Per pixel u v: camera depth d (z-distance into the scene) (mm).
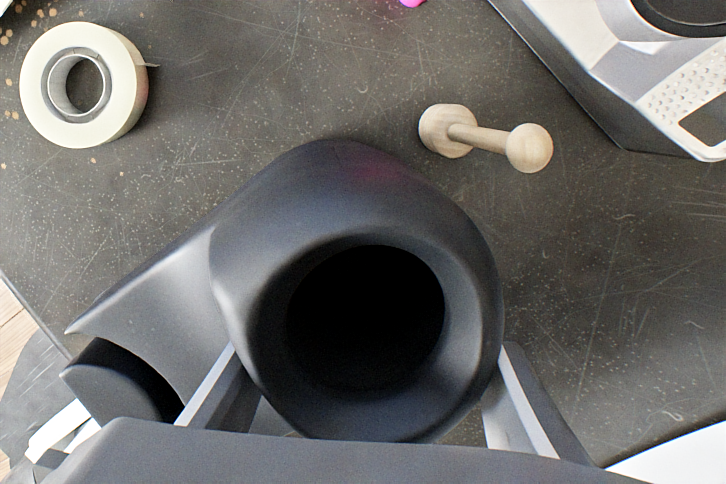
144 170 263
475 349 101
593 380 183
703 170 169
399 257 199
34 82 261
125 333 205
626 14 151
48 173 281
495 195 202
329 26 229
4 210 291
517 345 113
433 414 104
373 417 115
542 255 192
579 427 185
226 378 130
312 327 169
